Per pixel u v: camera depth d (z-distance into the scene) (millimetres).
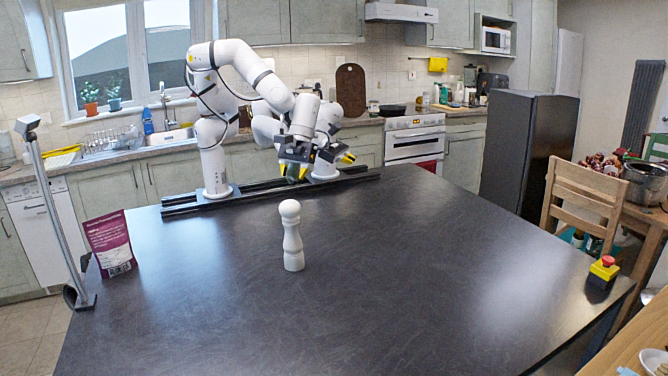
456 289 867
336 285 907
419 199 1406
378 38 2932
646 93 2829
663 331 563
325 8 2351
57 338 1607
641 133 2964
